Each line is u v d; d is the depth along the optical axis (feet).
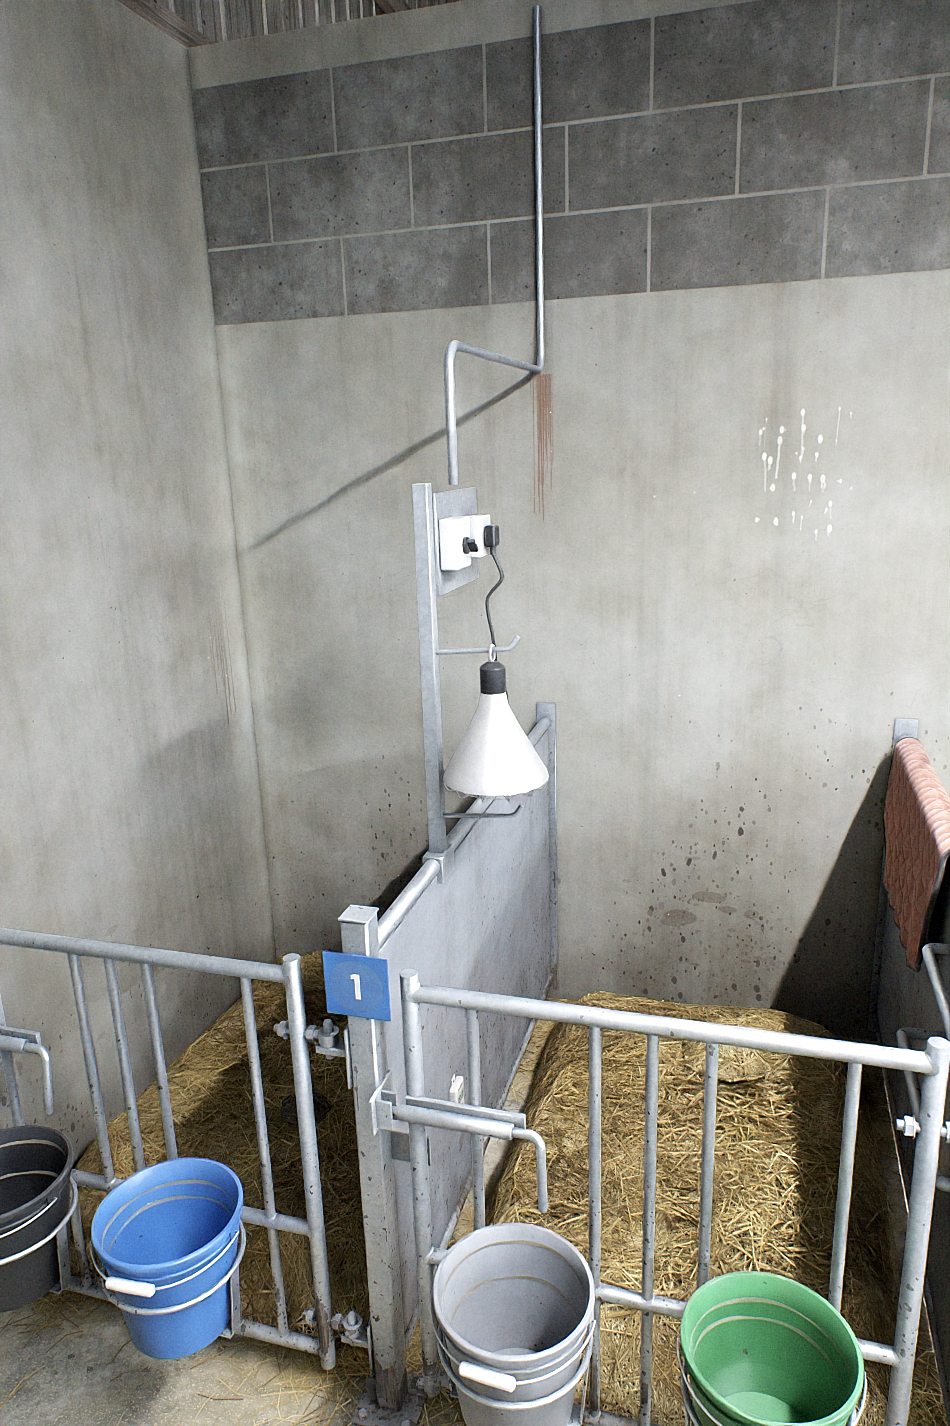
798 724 9.218
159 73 8.769
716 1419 4.513
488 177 8.697
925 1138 4.684
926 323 8.032
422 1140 5.596
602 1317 6.319
